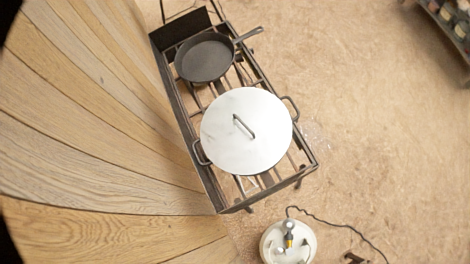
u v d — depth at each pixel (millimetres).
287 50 1850
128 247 429
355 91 1685
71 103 452
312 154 845
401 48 1776
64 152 365
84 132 473
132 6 1698
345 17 1926
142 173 714
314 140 1602
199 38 1014
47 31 388
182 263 629
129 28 1335
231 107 791
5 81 217
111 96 720
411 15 1904
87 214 355
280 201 1500
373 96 1659
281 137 748
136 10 1825
